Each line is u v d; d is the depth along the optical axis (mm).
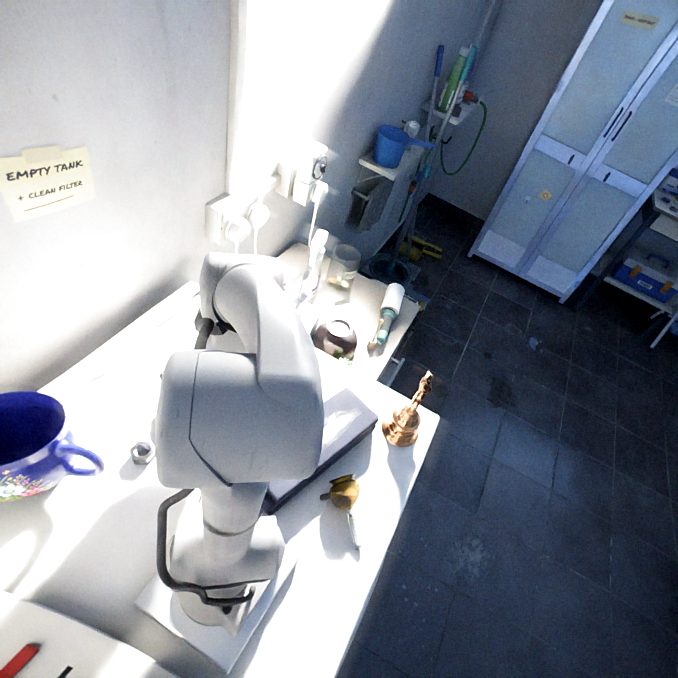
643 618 1751
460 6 1797
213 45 700
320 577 615
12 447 600
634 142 2288
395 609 1510
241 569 464
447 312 2630
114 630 525
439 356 2367
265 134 961
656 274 2693
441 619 1530
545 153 2478
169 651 524
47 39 513
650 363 2881
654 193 2547
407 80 1649
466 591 1616
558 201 2605
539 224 2737
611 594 1770
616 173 2399
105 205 660
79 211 625
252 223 980
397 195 2458
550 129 2403
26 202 557
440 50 1791
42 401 560
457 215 3365
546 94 2683
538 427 2239
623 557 1893
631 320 3158
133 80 605
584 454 2210
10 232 561
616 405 2519
